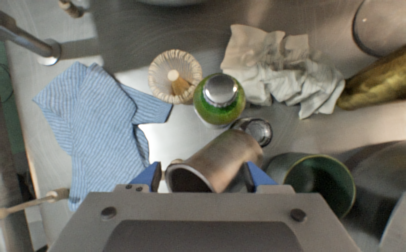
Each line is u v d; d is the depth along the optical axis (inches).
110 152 12.93
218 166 5.43
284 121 12.75
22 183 37.81
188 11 13.36
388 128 12.29
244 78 12.32
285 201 3.63
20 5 14.27
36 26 14.13
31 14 14.19
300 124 12.67
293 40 12.28
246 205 3.56
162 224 2.60
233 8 13.15
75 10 13.56
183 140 13.18
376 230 7.69
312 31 12.76
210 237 2.36
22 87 14.08
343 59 12.58
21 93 14.08
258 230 2.46
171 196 3.78
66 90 13.32
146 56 13.50
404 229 6.28
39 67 14.03
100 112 12.59
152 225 2.57
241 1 13.13
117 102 12.68
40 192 13.79
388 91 8.60
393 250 6.28
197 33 13.28
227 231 2.45
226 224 2.61
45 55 13.44
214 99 6.72
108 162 12.89
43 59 13.78
